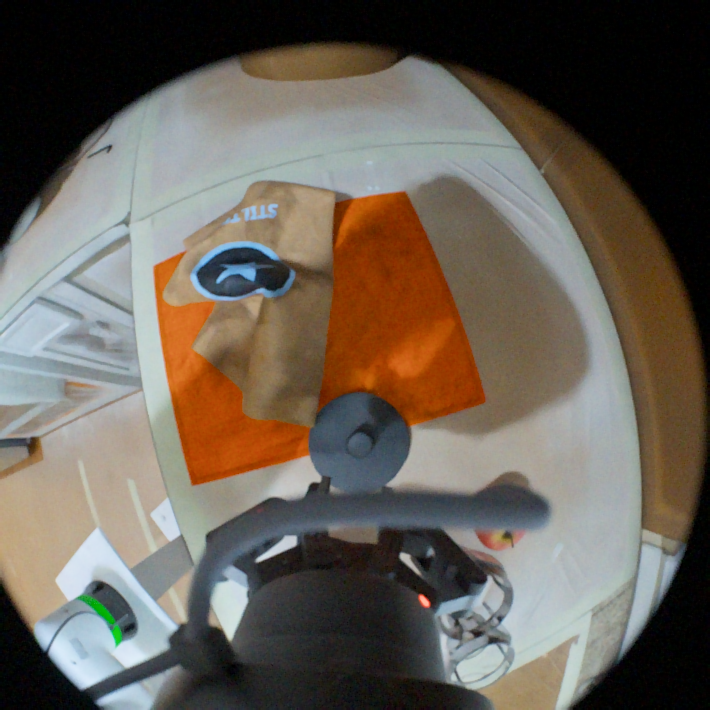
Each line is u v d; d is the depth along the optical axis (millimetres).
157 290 362
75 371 836
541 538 351
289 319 320
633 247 251
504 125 359
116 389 1138
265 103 367
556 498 351
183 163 367
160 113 372
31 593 1287
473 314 356
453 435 355
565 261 355
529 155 356
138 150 369
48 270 368
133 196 367
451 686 51
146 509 1278
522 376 354
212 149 366
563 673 350
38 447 1297
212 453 358
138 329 362
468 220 358
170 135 369
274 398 334
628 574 345
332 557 134
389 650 71
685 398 230
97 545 534
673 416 263
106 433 1288
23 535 1292
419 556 181
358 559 148
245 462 357
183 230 364
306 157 363
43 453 1293
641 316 289
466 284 357
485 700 51
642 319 288
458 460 354
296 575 102
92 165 373
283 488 357
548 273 356
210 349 344
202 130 368
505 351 355
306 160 363
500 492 51
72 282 483
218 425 358
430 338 356
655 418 305
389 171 361
